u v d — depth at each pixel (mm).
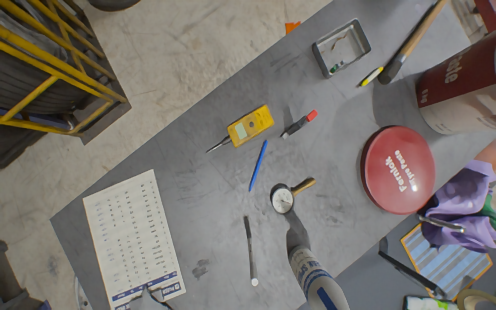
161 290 365
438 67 358
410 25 398
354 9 399
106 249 372
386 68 383
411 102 391
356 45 393
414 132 372
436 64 394
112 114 1289
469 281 446
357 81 392
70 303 1240
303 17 1330
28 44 663
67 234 377
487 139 388
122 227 374
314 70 393
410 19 399
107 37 1321
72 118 1287
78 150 1285
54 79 794
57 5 1032
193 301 372
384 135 373
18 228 1260
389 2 400
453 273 447
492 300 385
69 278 1247
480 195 360
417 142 373
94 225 374
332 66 390
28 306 1237
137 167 383
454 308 427
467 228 372
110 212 375
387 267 450
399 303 446
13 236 1258
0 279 1244
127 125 1294
